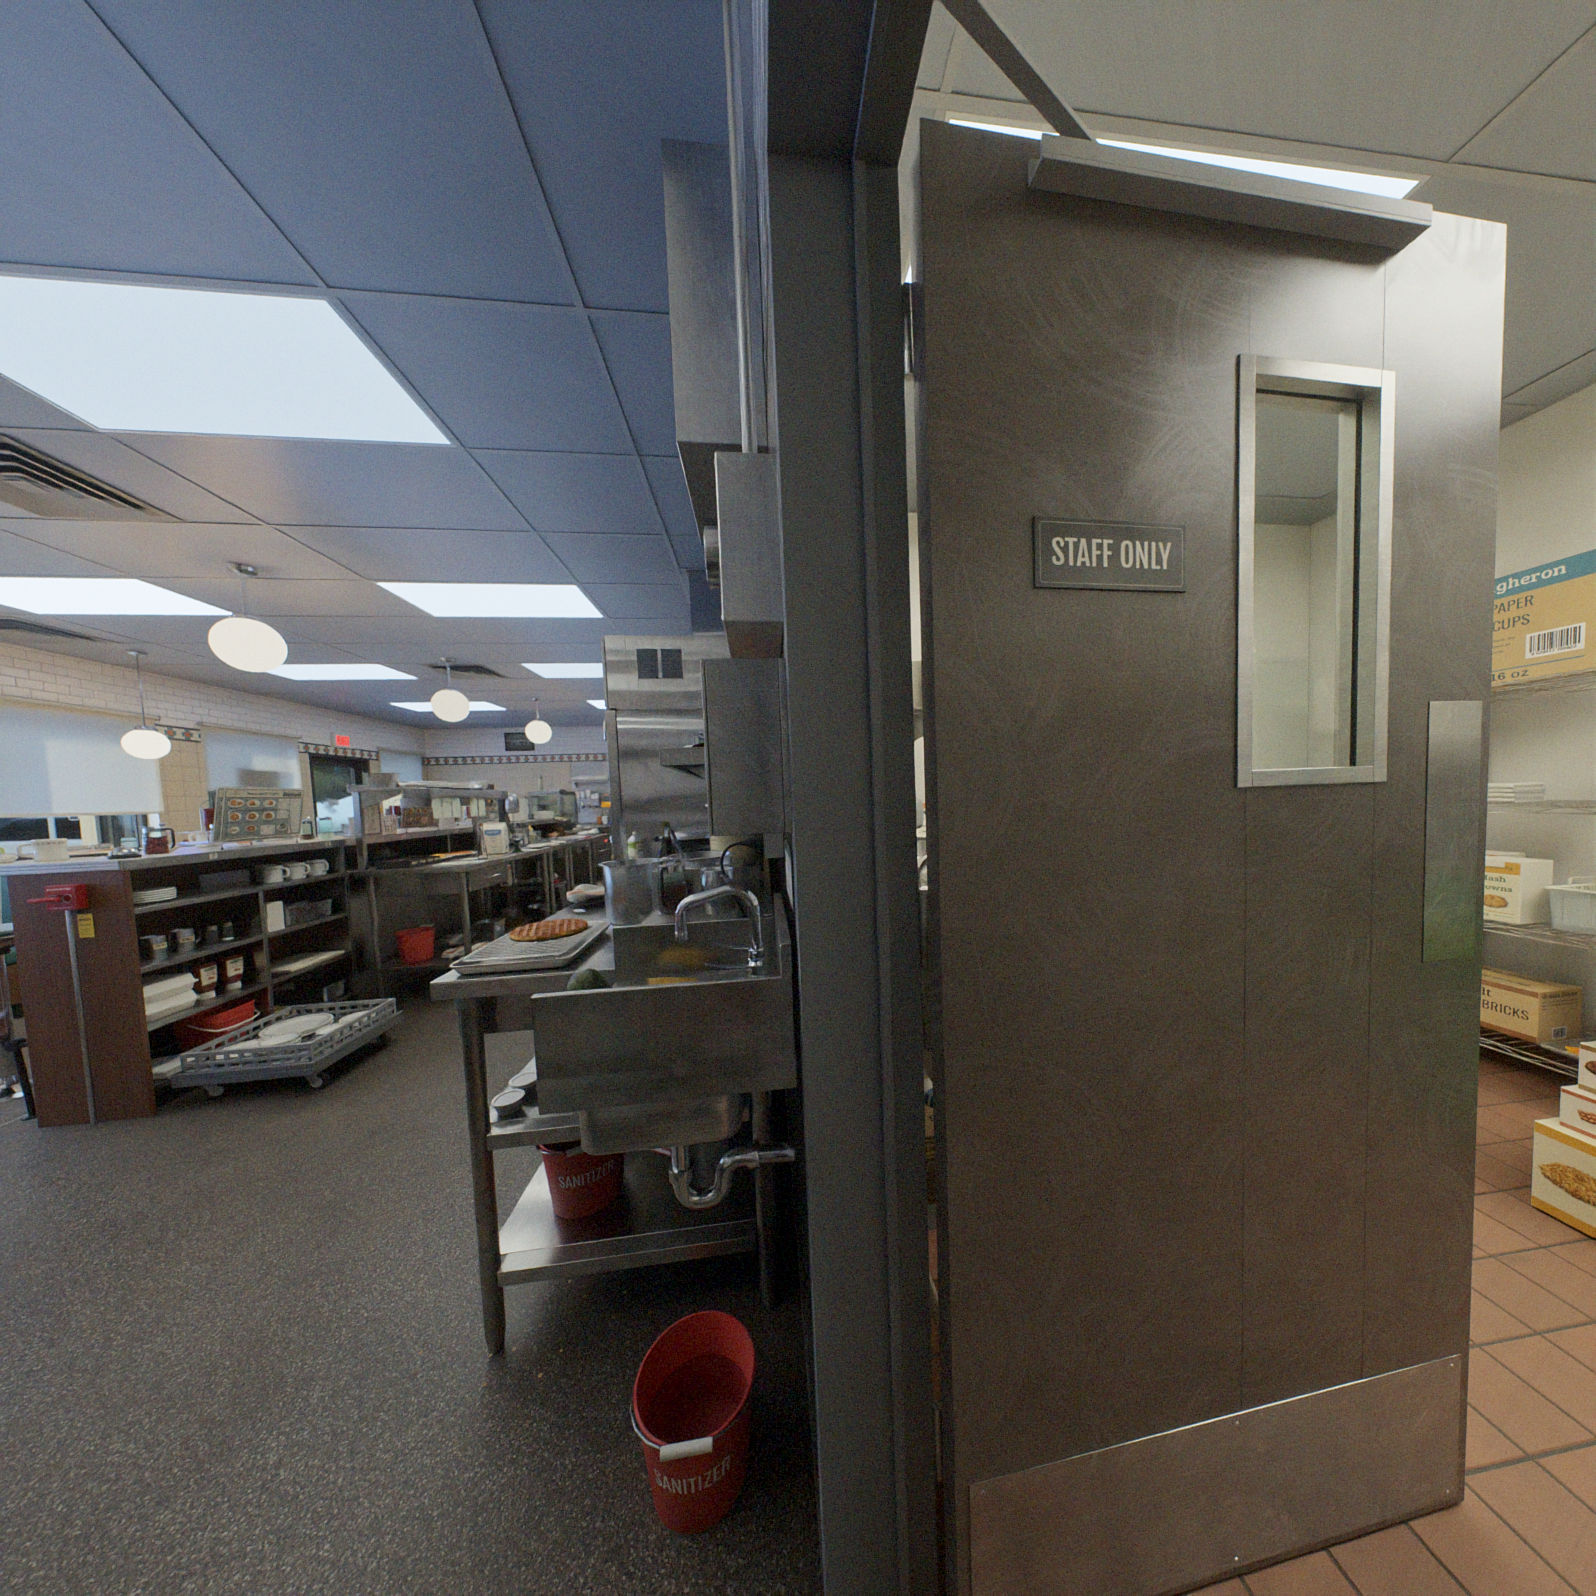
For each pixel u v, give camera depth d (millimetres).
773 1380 1040
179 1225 1495
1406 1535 796
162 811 4868
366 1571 799
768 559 711
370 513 2412
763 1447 933
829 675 650
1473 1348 1054
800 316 624
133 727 4675
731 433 1039
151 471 2069
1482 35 982
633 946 1044
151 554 2708
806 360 628
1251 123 1101
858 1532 714
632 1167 1397
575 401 1789
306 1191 1612
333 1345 1141
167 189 1147
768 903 1216
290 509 2358
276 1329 1181
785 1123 1862
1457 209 1284
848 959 672
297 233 1242
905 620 659
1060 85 1031
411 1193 1587
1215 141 1126
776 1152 906
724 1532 827
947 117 1070
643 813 2414
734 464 699
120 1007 2018
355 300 1409
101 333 1479
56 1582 799
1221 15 945
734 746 691
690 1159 902
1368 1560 772
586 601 3546
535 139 1084
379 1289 1271
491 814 4842
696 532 2689
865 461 631
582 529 2619
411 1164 1718
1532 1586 742
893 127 593
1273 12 943
